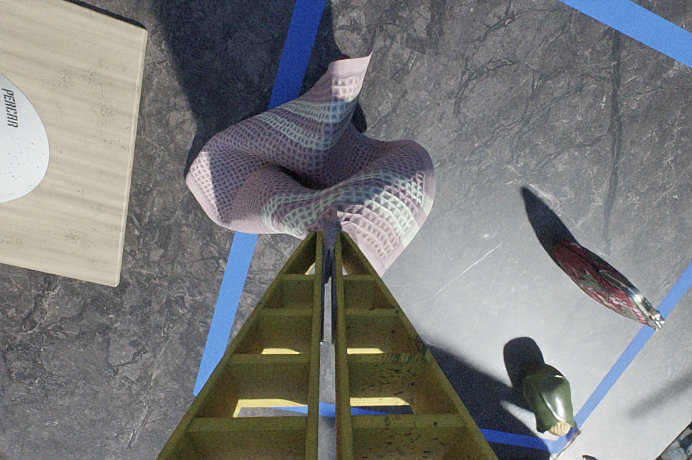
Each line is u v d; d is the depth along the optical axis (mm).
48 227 340
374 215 141
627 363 498
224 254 376
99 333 402
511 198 380
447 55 318
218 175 337
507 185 374
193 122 322
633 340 481
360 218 134
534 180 374
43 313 385
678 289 452
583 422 541
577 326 462
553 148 362
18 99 287
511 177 371
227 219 336
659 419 555
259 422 62
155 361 424
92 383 429
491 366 477
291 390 82
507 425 528
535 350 472
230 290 394
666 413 550
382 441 67
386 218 150
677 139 370
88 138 311
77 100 299
